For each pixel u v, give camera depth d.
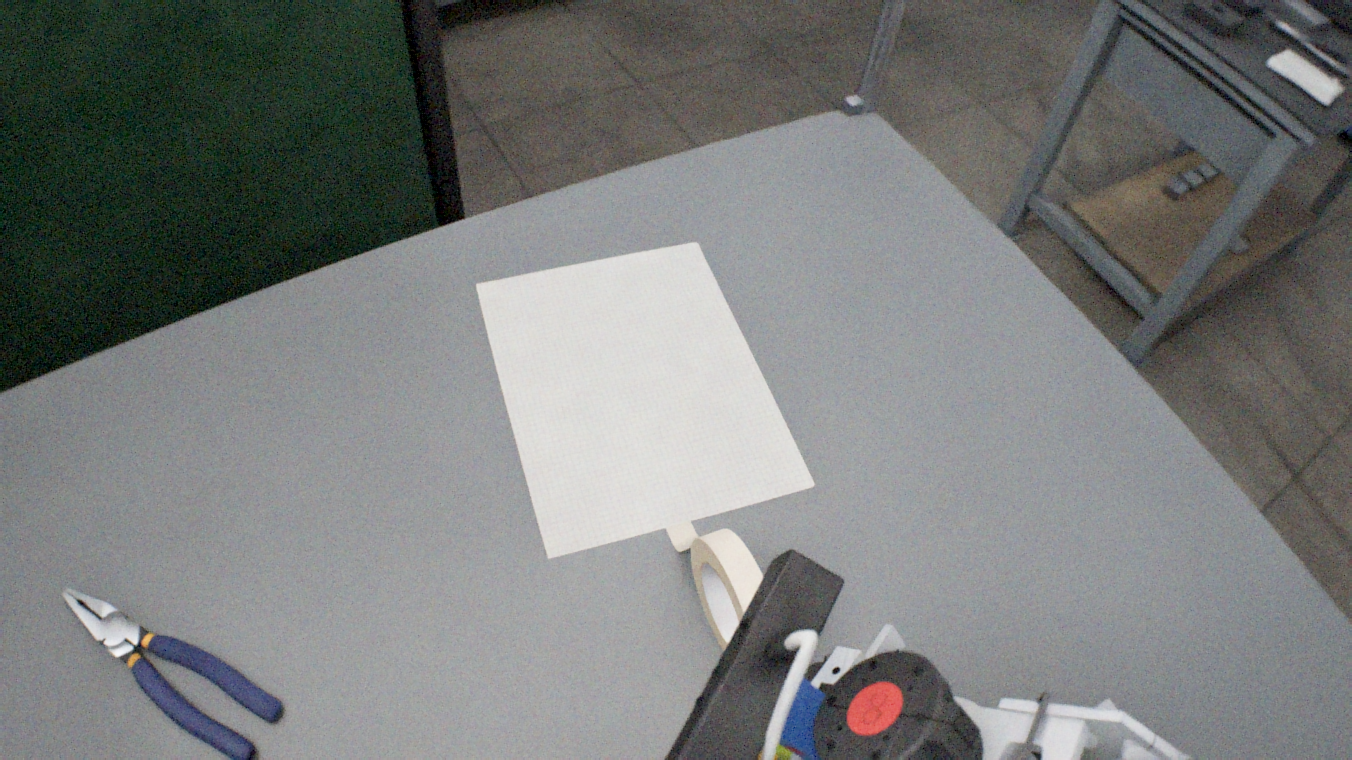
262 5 0.738
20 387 0.620
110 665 0.494
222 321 0.687
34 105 0.660
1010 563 0.619
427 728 0.505
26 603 0.508
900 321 0.762
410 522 0.594
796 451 0.665
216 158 0.835
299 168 0.911
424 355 0.687
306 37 0.793
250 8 0.732
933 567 0.613
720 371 0.706
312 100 0.855
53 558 0.534
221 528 0.571
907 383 0.718
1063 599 0.603
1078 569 0.620
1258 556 0.638
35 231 0.753
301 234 0.984
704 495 0.633
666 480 0.638
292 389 0.653
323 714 0.501
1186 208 2.047
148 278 0.891
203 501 0.582
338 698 0.509
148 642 0.495
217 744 0.465
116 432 0.607
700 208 0.828
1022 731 0.321
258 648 0.521
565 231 0.791
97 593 0.524
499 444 0.643
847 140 0.923
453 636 0.546
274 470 0.606
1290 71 1.351
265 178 0.893
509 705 0.522
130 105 0.727
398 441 0.635
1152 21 1.483
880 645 0.491
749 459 0.656
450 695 0.521
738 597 0.485
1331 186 2.066
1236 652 0.582
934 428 0.692
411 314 0.712
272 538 0.572
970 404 0.711
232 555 0.559
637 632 0.563
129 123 0.741
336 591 0.555
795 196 0.853
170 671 0.500
